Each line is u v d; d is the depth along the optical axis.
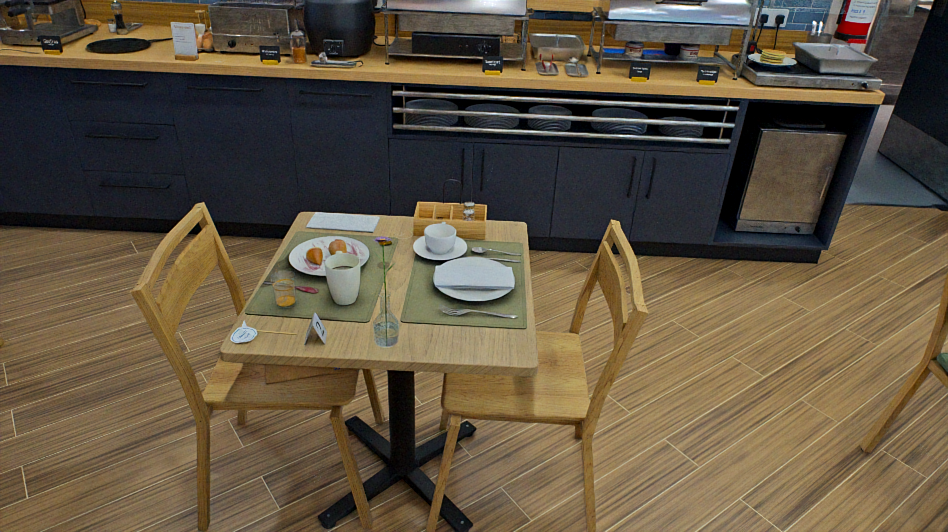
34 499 1.976
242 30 2.992
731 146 3.039
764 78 2.879
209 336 2.688
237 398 1.721
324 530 1.920
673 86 2.884
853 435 2.335
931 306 3.086
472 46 2.968
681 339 2.789
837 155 3.153
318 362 1.431
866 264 3.410
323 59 2.906
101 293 2.925
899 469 2.206
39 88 2.998
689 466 2.183
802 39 3.462
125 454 2.138
